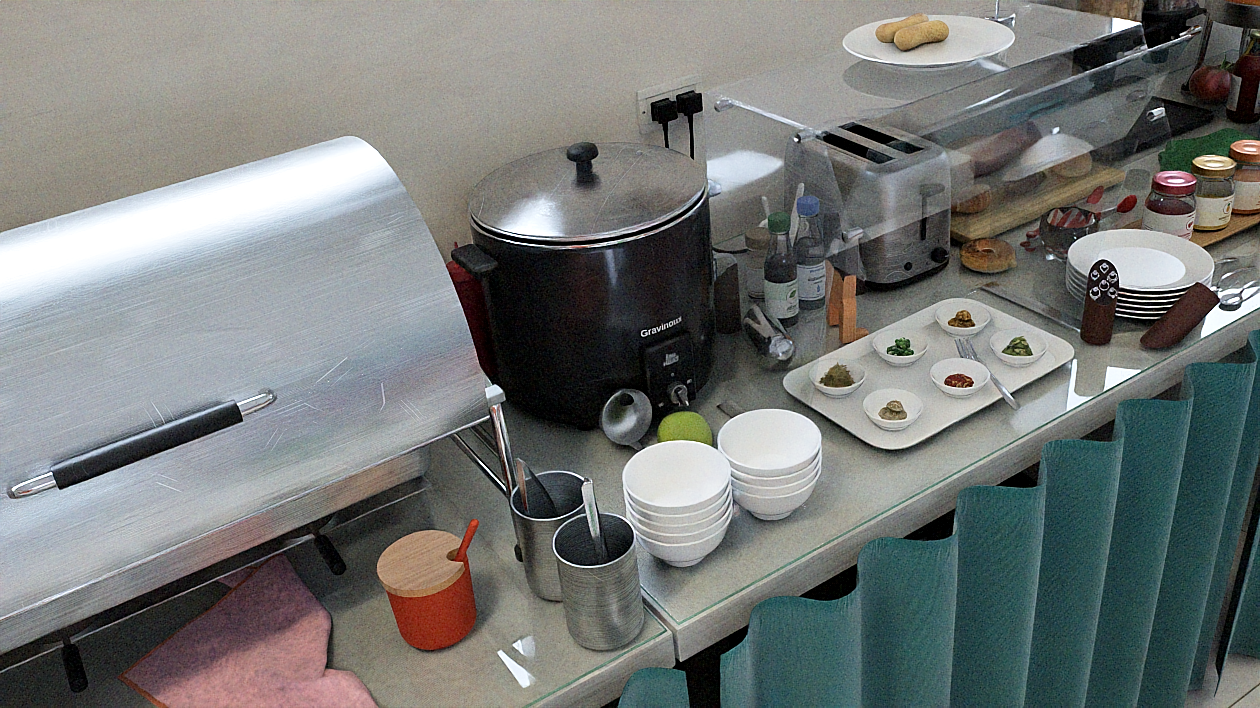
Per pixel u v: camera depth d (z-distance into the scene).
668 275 1.390
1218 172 1.735
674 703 1.162
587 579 1.096
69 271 1.003
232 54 1.400
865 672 1.378
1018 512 1.337
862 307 1.705
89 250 1.024
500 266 1.395
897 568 1.290
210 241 1.046
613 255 1.343
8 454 0.929
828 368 1.502
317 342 1.041
